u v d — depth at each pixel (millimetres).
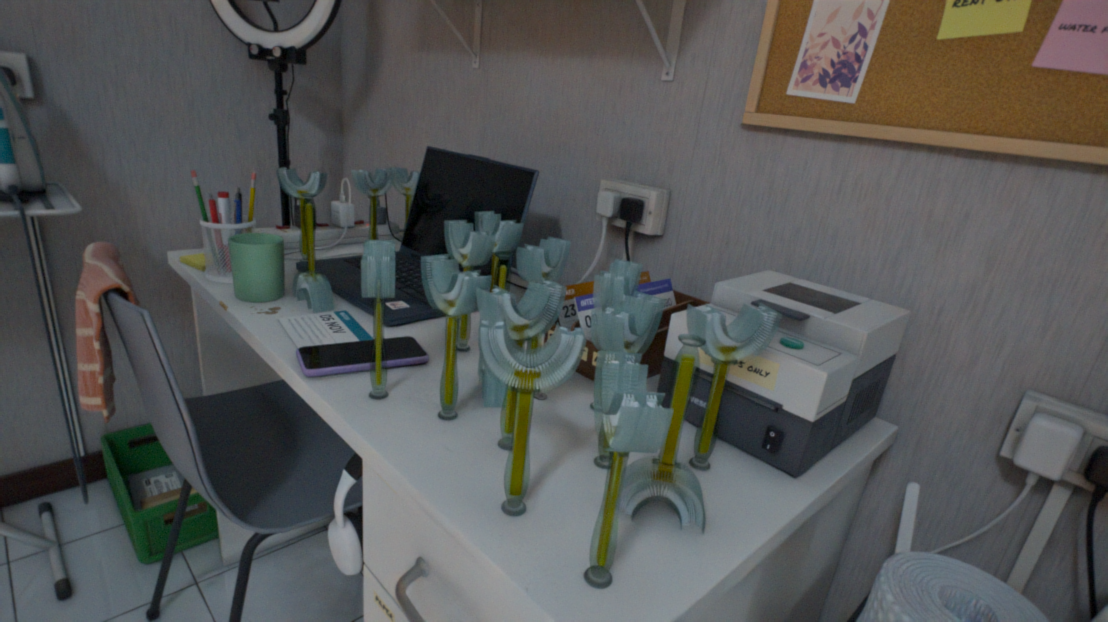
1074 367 635
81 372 832
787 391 591
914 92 688
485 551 468
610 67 1011
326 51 1659
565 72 1087
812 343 632
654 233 975
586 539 493
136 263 1516
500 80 1218
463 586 555
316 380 701
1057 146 602
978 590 481
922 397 747
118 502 1475
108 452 1490
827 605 890
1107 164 578
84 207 1407
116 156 1416
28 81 1246
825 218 796
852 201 768
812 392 573
